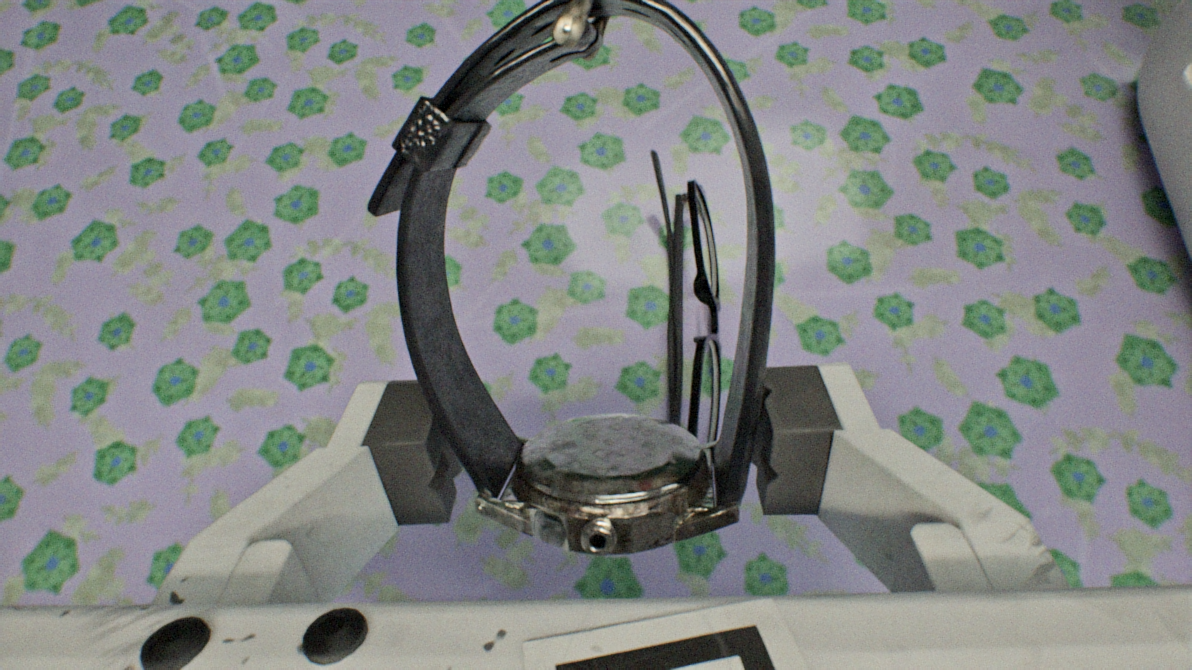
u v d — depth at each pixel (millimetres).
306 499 87
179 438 276
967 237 296
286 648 60
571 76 343
